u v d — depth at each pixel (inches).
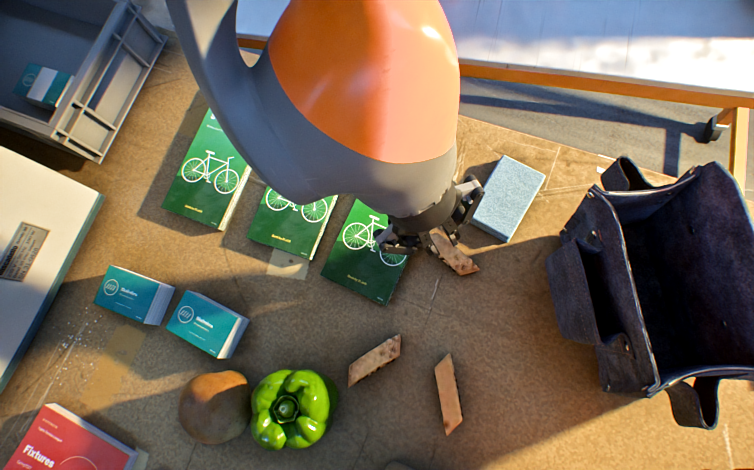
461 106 65.94
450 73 11.86
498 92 65.68
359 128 11.57
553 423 23.10
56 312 28.28
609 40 28.41
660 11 28.42
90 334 27.62
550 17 29.33
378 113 11.37
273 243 26.81
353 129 11.58
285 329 26.09
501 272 25.23
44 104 30.34
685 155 59.98
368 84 10.96
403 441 23.84
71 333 27.81
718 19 27.79
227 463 24.75
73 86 26.85
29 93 30.28
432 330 24.98
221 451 24.95
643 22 28.40
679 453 22.04
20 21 33.80
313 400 21.08
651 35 28.12
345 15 10.74
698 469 21.78
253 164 12.59
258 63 12.82
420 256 26.05
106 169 30.29
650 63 27.69
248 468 24.55
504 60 29.04
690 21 28.00
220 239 27.97
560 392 23.40
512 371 23.94
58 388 27.07
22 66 32.78
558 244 25.19
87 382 26.92
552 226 25.47
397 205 15.76
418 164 13.47
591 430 22.80
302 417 21.15
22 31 33.55
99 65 28.10
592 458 22.49
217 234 28.08
